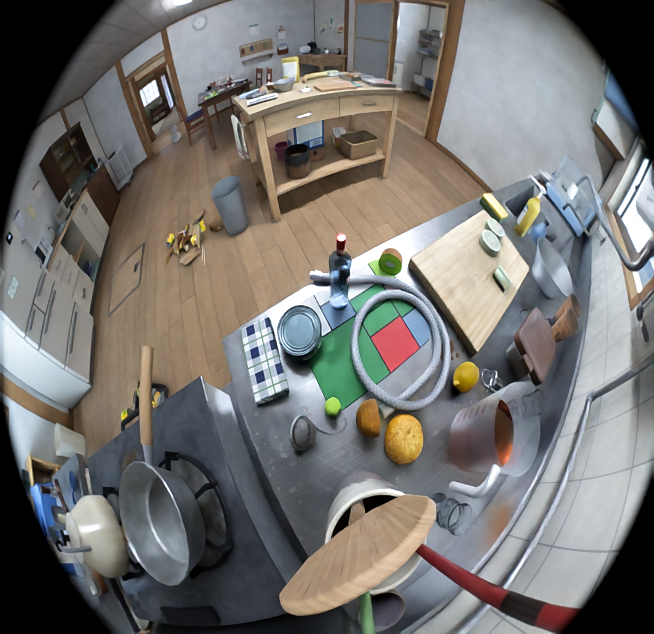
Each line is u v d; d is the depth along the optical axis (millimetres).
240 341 411
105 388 1066
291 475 316
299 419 322
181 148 2822
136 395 1039
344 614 228
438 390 355
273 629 209
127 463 285
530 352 311
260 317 433
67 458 558
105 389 1062
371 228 1699
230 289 1458
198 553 189
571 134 711
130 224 1947
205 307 1397
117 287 1500
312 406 366
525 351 316
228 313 1379
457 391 373
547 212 818
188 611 153
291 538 401
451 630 95
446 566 98
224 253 1599
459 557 211
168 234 1753
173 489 210
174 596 167
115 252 1741
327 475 318
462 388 342
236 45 2465
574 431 188
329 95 1103
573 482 122
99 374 1105
